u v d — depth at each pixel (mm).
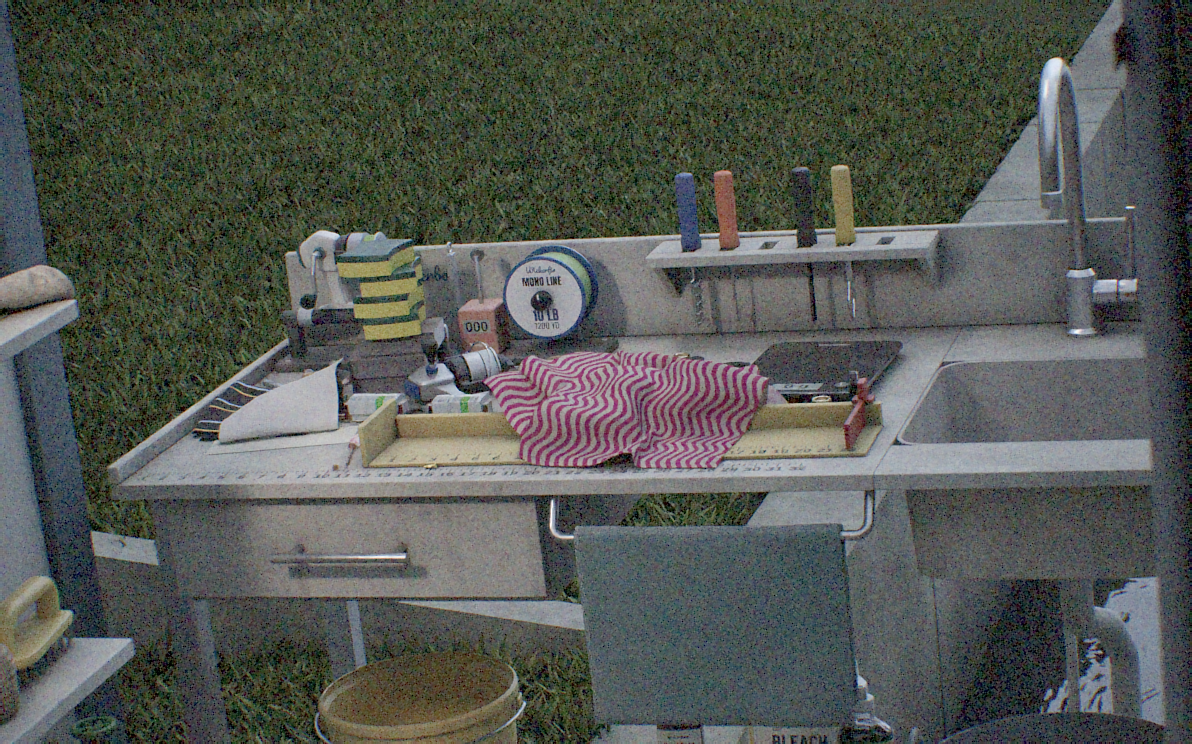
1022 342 3464
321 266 3690
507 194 8626
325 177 8799
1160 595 1150
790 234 3597
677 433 3221
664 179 9005
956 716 7039
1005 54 11077
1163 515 1137
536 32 11085
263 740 5107
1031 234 3506
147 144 8966
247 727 5275
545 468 3184
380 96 9803
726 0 11808
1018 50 11210
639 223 8344
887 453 3096
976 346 3469
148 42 10881
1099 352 3383
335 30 10819
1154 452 1132
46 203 8229
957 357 3432
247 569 3314
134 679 5484
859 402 3169
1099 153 9883
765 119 9756
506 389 3311
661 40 10911
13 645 2842
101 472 6149
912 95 10223
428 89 10012
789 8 11641
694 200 3569
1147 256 1108
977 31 11561
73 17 11581
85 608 3357
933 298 3566
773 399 3260
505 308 3614
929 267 3501
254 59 10322
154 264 7729
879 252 3476
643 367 3267
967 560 3145
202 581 3336
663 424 3230
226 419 3448
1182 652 1149
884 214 8579
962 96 10337
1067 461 2997
